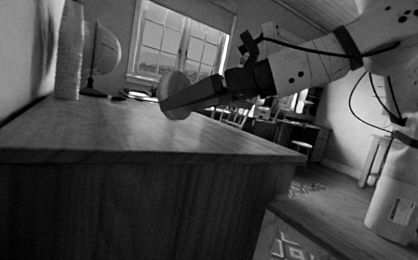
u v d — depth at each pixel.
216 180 0.485
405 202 0.468
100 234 0.373
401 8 0.252
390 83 0.462
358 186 3.248
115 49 0.998
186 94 0.314
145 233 0.421
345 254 0.397
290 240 1.520
